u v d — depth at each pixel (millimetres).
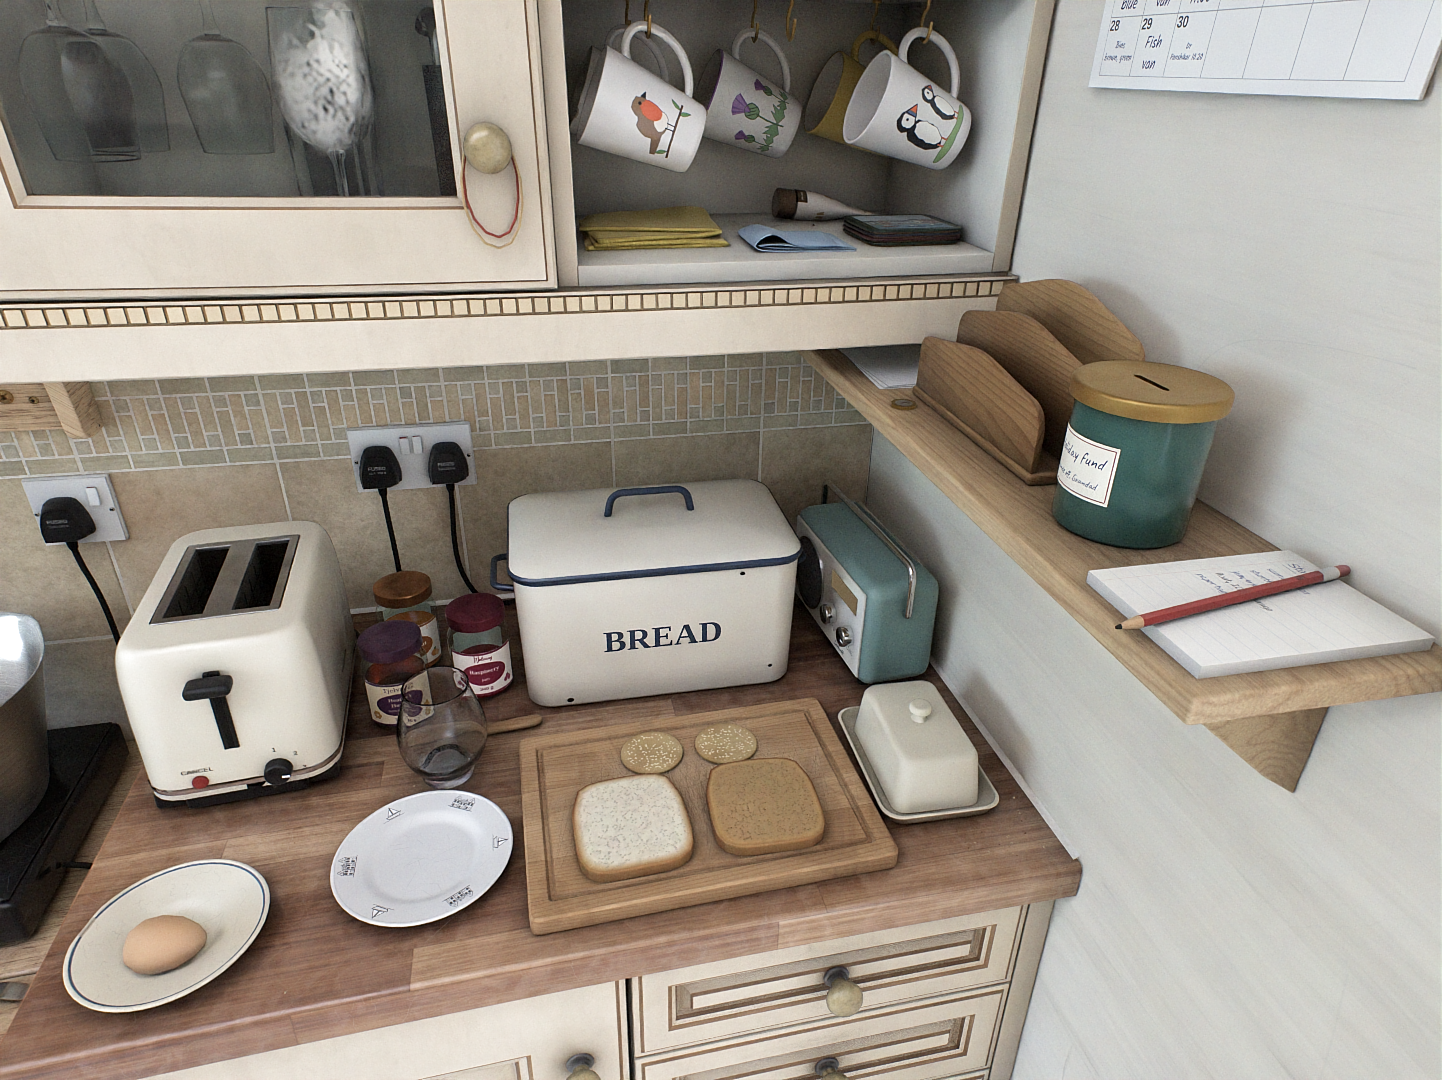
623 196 1044
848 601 1077
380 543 1194
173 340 737
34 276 695
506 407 1146
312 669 882
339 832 884
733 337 837
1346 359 546
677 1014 874
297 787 921
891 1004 937
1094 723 824
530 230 755
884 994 918
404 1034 789
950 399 796
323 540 1025
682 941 786
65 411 987
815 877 833
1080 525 605
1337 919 591
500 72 699
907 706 963
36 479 1060
